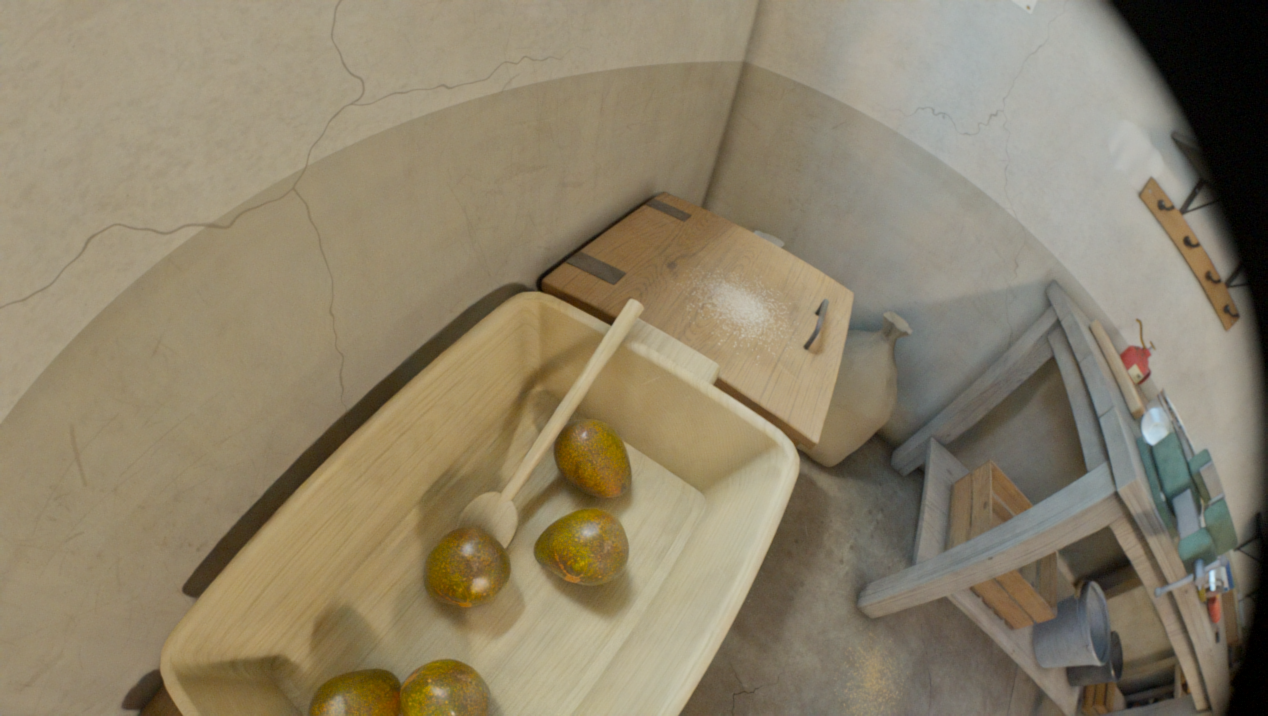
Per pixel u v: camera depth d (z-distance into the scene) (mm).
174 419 260
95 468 210
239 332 274
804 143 764
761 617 940
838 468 1148
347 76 205
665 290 576
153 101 120
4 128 57
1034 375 633
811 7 465
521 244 522
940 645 852
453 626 397
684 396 414
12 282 106
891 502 1090
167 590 324
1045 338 508
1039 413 668
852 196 779
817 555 1014
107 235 147
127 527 256
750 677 869
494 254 490
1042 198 370
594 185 569
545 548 388
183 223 187
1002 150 387
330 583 392
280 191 231
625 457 424
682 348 430
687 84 570
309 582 369
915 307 847
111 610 264
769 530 326
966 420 832
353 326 377
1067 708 475
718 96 707
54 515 188
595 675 373
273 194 228
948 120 447
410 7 191
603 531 361
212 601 289
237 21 121
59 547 198
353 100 223
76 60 67
